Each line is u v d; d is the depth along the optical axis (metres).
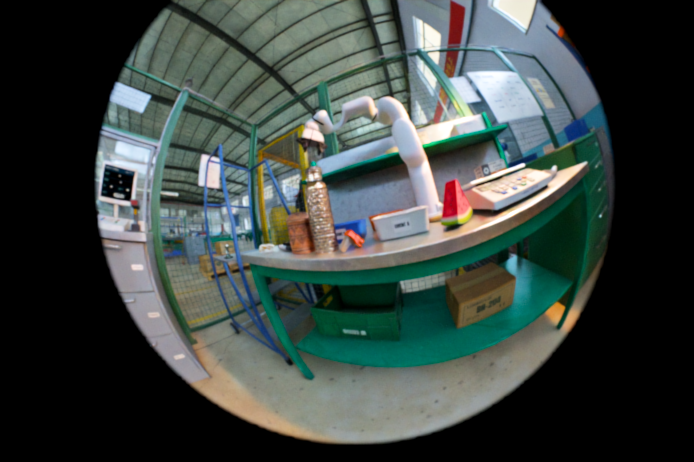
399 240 0.359
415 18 3.058
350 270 0.331
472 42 1.634
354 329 0.447
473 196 0.368
